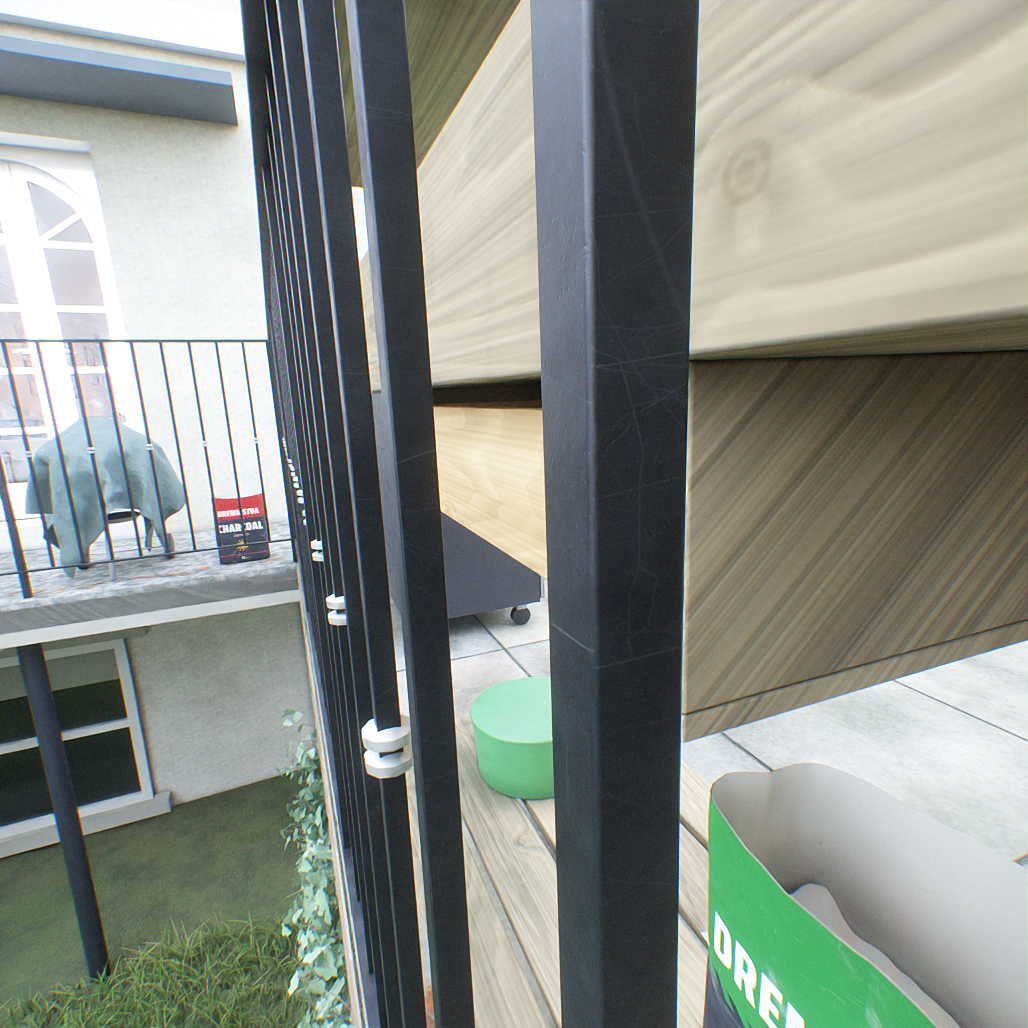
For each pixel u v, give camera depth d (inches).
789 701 9.34
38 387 146.42
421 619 7.17
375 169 6.08
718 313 5.95
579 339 2.43
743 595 8.56
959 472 9.87
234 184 145.63
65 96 128.64
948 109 3.86
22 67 117.69
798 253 5.01
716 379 7.68
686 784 36.21
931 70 3.93
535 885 29.33
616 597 2.63
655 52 2.24
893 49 4.13
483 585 78.93
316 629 52.27
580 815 2.99
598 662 2.67
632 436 2.51
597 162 2.23
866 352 7.70
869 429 8.90
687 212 2.41
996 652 70.31
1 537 140.13
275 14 16.82
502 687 40.54
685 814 33.71
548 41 2.38
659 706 2.84
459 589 77.71
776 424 8.20
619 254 2.33
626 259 2.35
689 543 8.02
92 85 124.56
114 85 124.73
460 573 77.35
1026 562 11.06
